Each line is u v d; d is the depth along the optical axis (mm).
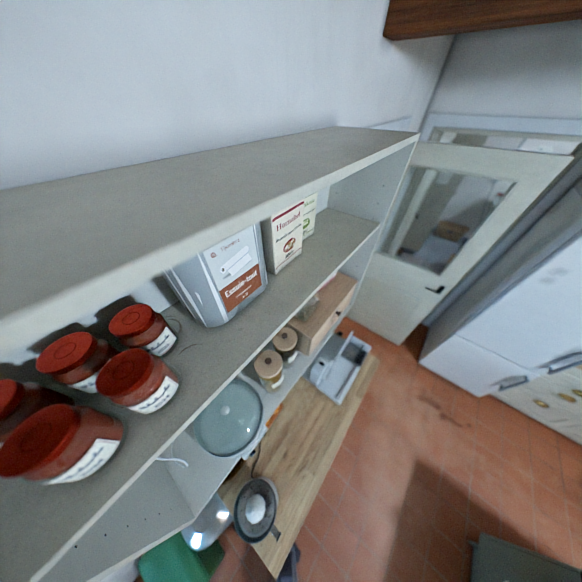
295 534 811
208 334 419
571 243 1000
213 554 1194
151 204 202
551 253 1104
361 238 694
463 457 1657
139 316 334
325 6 453
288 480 925
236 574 1256
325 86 567
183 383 348
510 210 1138
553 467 1612
